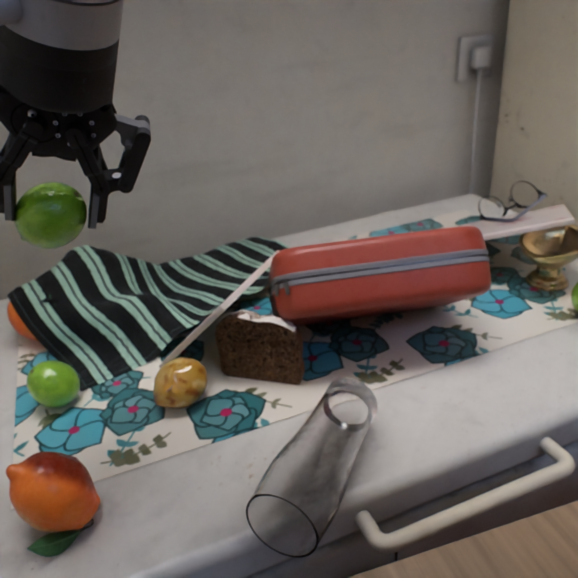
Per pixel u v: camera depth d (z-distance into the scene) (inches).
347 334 29.77
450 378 26.03
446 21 43.72
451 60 45.29
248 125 41.24
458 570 16.73
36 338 29.87
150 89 37.71
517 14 42.47
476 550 17.26
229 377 27.23
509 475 24.08
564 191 42.22
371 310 26.20
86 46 13.67
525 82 43.28
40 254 39.47
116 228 40.73
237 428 24.03
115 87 36.86
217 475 21.86
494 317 30.18
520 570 16.59
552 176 42.95
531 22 41.43
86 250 33.17
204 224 43.15
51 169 37.46
